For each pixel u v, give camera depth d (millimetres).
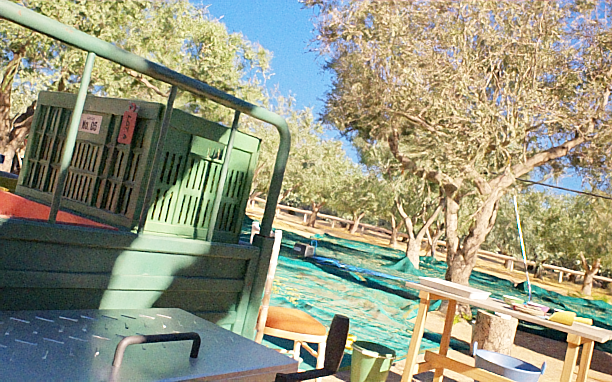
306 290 7302
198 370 815
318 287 7464
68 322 907
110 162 1323
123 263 1172
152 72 1141
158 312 1105
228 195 1483
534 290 17406
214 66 9477
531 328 8378
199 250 1317
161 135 1197
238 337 1051
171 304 1294
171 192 1341
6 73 9485
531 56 8455
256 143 1524
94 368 731
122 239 1145
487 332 5309
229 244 1401
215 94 1280
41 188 1488
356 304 7097
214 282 1379
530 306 3348
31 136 1540
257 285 1494
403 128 9897
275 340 4326
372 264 14491
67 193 1417
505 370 3691
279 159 1510
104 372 725
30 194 1498
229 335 1051
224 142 1427
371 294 8210
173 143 1309
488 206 8149
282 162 1509
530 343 7093
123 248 1155
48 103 1517
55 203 1032
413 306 7385
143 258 1210
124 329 938
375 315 6577
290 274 8598
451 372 4580
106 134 1348
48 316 915
